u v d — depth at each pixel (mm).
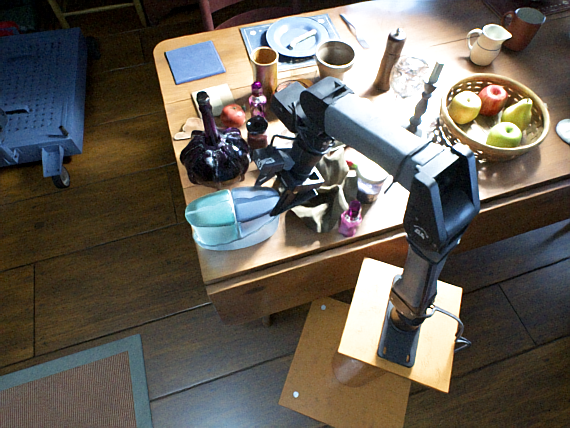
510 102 1065
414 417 1358
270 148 652
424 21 1273
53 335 1485
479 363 1450
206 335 1490
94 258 1644
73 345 1474
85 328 1499
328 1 2574
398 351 789
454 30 1250
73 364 1427
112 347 1458
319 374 1413
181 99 1085
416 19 1278
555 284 1607
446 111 971
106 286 1583
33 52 1982
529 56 1191
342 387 1392
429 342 808
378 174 842
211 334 1492
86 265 1628
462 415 1363
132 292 1572
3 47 2043
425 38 1229
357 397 1376
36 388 1387
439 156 483
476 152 952
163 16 2477
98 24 2428
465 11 1302
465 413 1366
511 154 922
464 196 512
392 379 1407
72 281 1592
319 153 674
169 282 1595
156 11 2362
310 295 1056
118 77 2194
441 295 858
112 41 2348
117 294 1567
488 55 1123
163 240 1690
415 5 1317
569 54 1197
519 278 1619
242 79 1127
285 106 662
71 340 1476
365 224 893
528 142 1008
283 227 887
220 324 1512
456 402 1383
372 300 851
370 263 894
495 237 1156
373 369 1000
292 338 1488
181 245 1679
